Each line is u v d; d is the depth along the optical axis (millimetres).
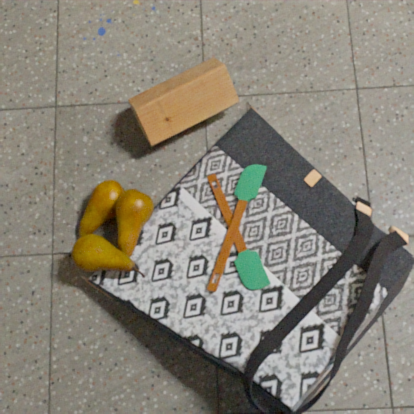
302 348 1067
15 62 1448
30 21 1473
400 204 1318
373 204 1321
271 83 1403
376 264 1067
